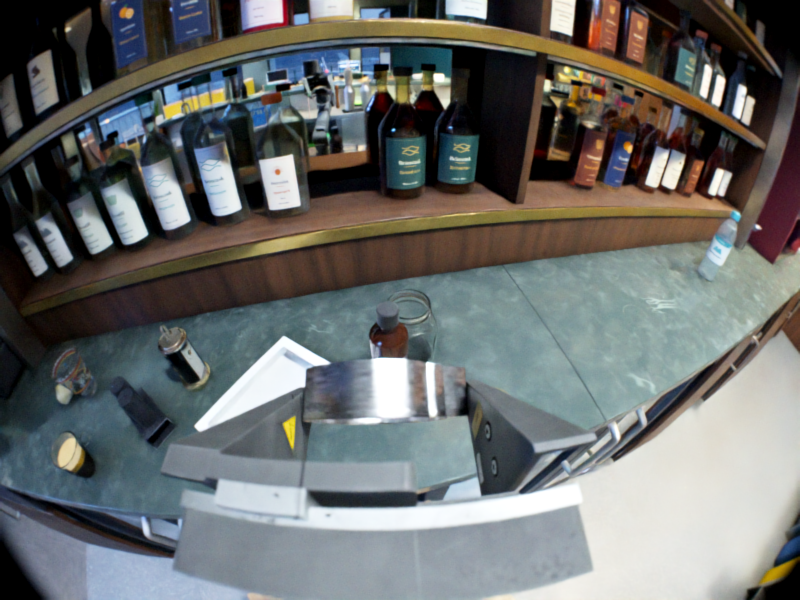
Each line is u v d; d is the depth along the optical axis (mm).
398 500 68
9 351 371
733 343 511
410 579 51
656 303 610
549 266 695
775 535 596
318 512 63
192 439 79
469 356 516
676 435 1227
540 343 534
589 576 832
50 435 329
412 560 54
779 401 1206
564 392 461
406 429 425
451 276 662
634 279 672
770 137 552
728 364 701
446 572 52
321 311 587
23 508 321
